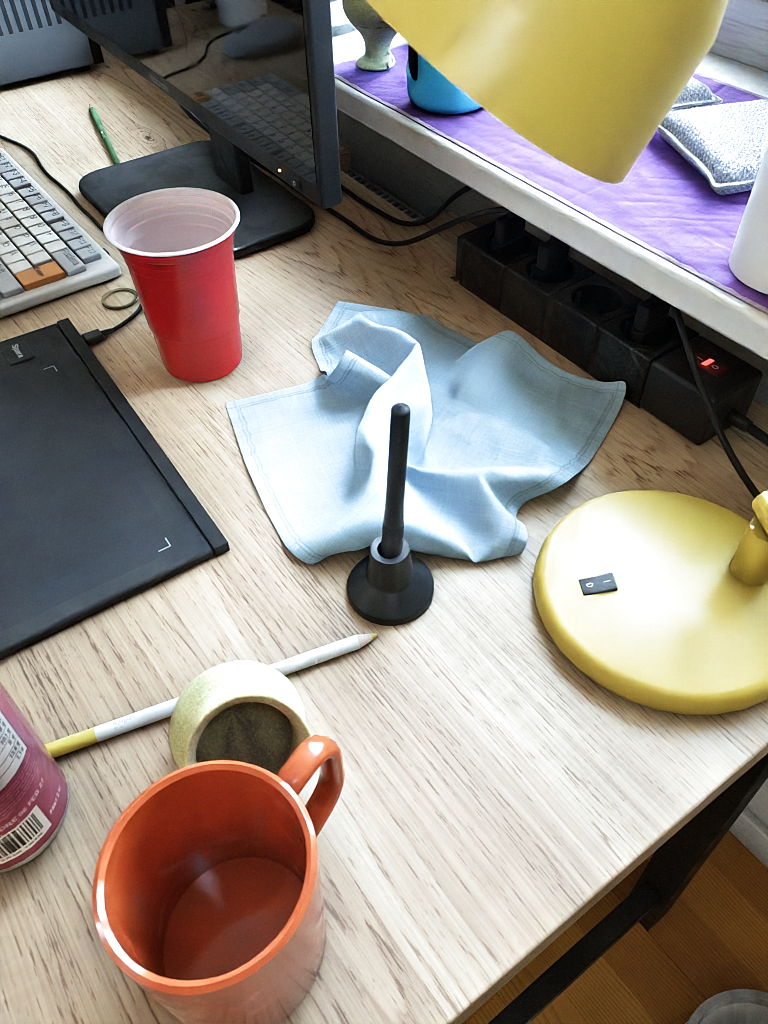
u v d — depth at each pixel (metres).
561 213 0.580
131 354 0.673
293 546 0.524
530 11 0.204
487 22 0.206
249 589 0.508
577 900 0.384
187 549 0.519
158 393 0.639
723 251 0.535
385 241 0.766
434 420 0.611
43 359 0.654
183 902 0.379
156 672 0.470
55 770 0.393
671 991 1.003
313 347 0.668
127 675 0.469
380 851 0.400
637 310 0.595
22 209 0.796
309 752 0.345
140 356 0.671
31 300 0.710
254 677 0.385
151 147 0.931
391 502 0.437
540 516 0.546
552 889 0.387
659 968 1.019
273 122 0.602
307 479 0.571
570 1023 0.982
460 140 0.653
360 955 0.370
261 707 0.420
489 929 0.376
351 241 0.789
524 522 0.543
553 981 0.913
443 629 0.486
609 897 1.074
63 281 0.722
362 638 0.474
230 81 0.630
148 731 0.445
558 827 0.407
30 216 0.790
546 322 0.661
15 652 0.480
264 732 0.419
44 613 0.487
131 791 0.423
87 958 0.371
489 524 0.520
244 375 0.652
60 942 0.376
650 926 1.032
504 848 0.400
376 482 0.518
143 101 1.017
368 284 0.738
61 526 0.533
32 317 0.710
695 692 0.436
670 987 1.006
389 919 0.380
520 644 0.479
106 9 0.769
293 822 0.333
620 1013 0.988
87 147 0.932
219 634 0.486
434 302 0.718
